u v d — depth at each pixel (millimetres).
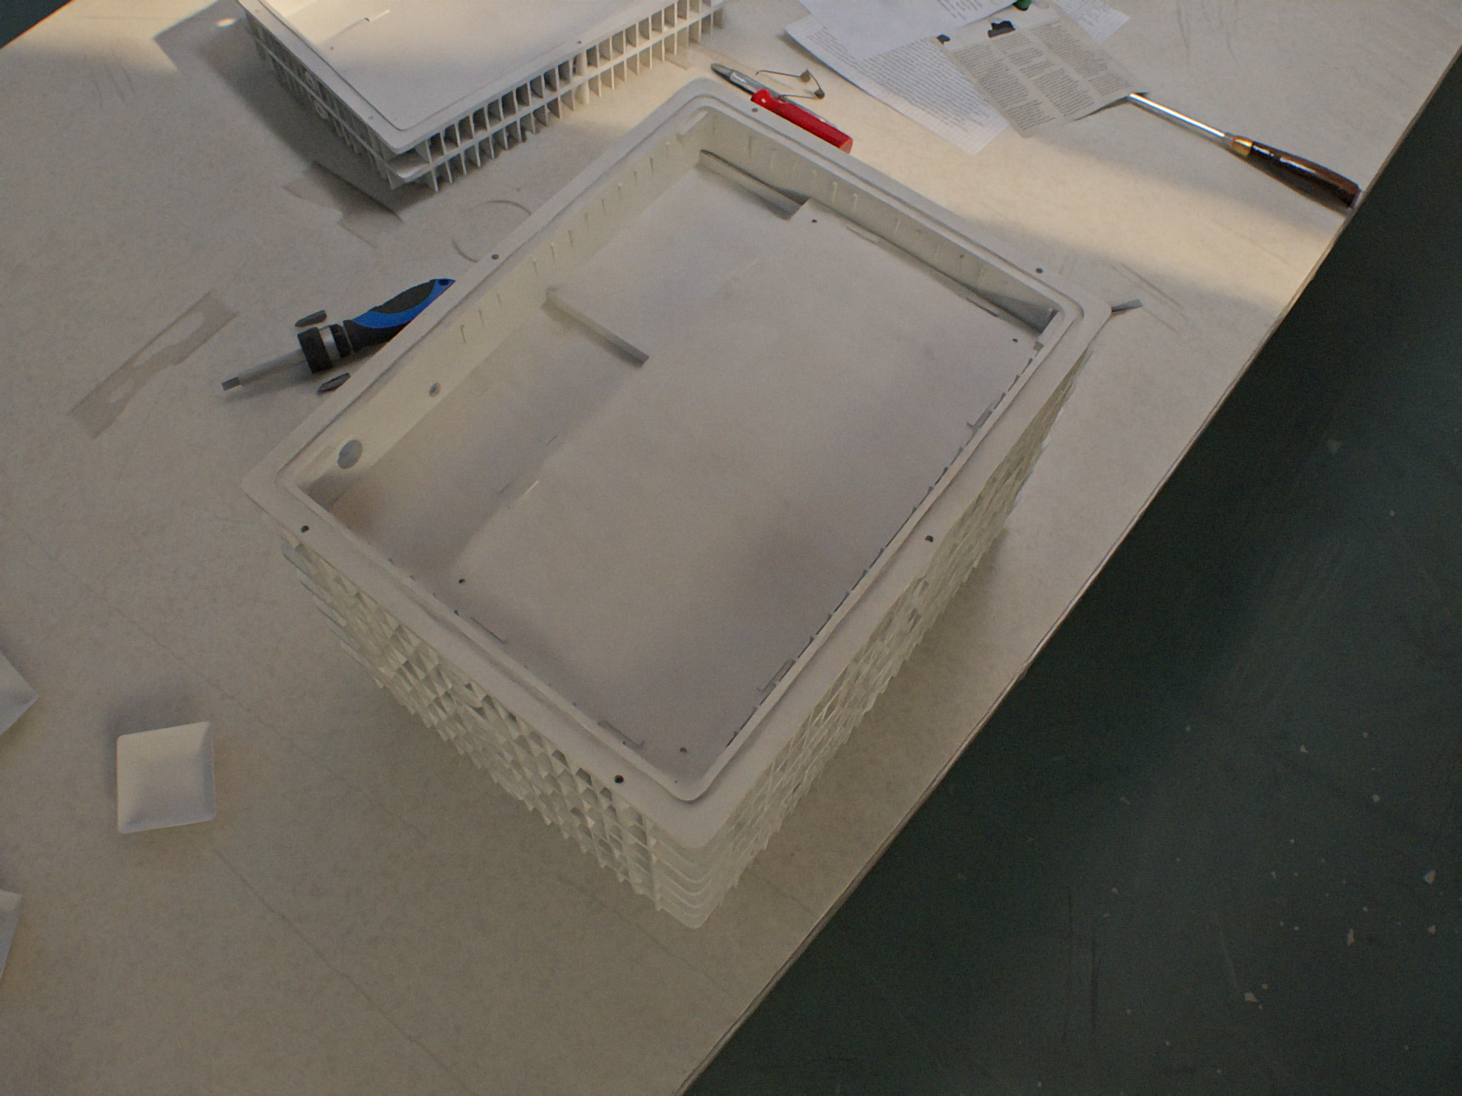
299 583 791
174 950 677
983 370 626
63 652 762
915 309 643
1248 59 1066
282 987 671
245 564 796
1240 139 987
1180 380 886
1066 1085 1313
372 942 685
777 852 718
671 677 544
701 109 682
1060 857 1438
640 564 569
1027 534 821
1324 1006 1352
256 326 888
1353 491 1691
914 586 579
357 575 539
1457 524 1670
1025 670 789
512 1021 668
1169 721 1521
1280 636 1580
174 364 871
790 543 576
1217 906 1410
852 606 540
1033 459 719
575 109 999
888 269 655
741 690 542
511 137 982
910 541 556
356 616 603
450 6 989
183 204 945
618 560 570
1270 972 1372
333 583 592
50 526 805
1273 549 1642
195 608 780
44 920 681
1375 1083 1307
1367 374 1792
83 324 887
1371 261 1904
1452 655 1572
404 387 598
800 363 624
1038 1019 1348
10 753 728
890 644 628
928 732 755
